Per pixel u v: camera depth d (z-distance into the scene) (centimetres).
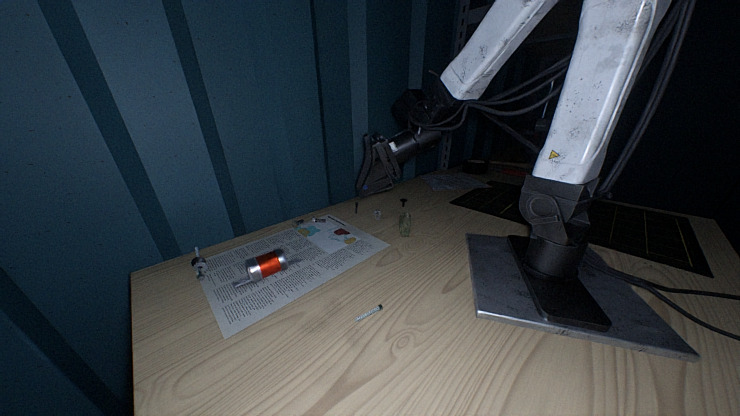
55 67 33.9
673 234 47.2
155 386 22.8
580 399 21.3
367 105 71.3
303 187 64.7
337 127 70.5
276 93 53.0
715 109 140.2
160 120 40.8
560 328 26.8
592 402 21.0
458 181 83.1
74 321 43.6
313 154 63.7
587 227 31.7
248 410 20.9
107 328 47.3
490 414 20.3
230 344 26.8
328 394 22.0
